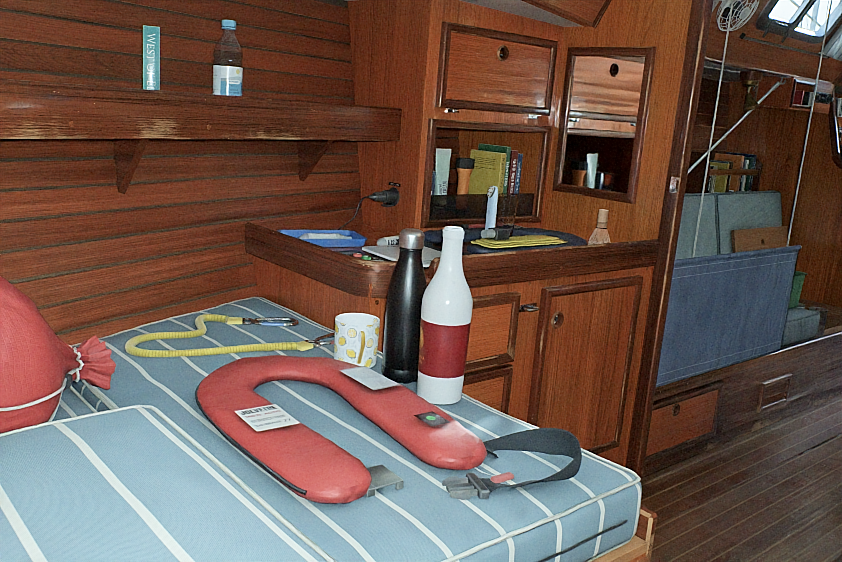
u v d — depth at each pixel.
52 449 0.731
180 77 1.756
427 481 0.985
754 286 2.770
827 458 2.872
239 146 1.912
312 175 2.132
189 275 1.742
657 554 2.139
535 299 1.887
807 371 3.288
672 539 2.223
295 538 0.632
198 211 1.784
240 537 0.614
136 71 1.646
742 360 2.833
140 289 1.610
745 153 4.274
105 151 1.565
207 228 1.807
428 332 1.225
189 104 1.507
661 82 2.109
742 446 2.921
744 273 2.704
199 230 1.784
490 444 1.094
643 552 1.087
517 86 2.255
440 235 2.043
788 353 3.088
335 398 1.240
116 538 0.597
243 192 1.916
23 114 1.208
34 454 0.719
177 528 0.613
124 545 0.588
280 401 1.210
